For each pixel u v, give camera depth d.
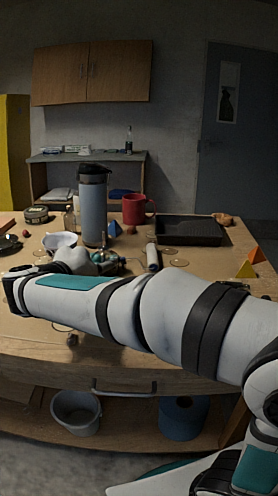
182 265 0.781
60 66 1.861
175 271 0.236
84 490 0.742
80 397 0.896
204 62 2.181
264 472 0.219
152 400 1.019
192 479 0.408
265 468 0.215
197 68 2.210
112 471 0.858
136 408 0.975
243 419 0.660
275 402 0.152
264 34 2.045
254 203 2.843
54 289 0.301
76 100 2.017
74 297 0.272
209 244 0.889
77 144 2.389
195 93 2.322
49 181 2.606
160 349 0.211
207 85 2.290
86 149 2.215
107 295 0.244
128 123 2.417
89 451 0.936
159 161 2.600
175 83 2.270
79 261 0.510
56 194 2.400
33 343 0.476
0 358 0.444
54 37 1.945
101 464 0.883
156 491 0.378
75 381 0.520
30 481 0.714
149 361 0.474
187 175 2.677
